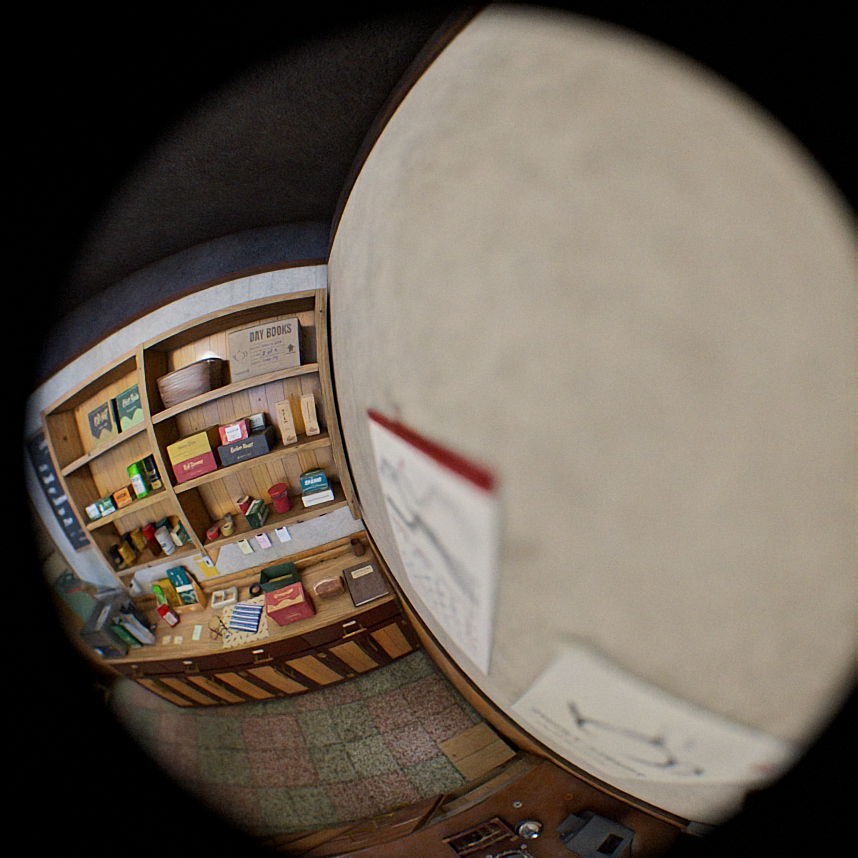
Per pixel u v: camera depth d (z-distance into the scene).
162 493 0.325
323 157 0.205
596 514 0.090
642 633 0.073
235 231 0.313
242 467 0.604
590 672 0.101
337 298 0.504
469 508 0.165
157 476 0.330
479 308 0.112
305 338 0.795
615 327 0.064
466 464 0.149
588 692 0.104
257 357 0.561
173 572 0.385
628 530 0.078
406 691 0.975
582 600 0.104
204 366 0.417
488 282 0.101
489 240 0.090
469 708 0.881
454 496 0.179
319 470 0.943
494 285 0.099
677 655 0.054
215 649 0.322
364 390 0.368
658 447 0.063
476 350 0.124
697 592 0.052
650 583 0.071
